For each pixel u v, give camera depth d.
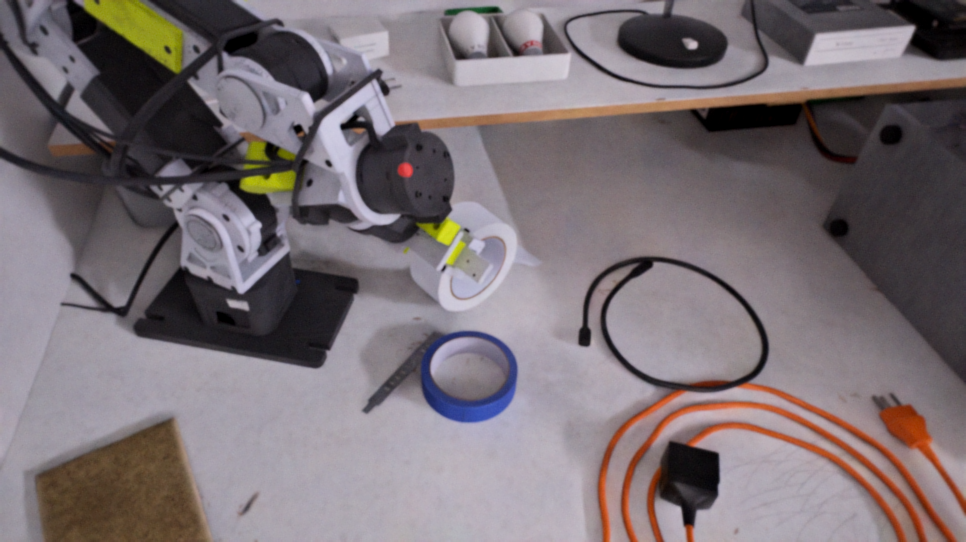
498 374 0.672
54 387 0.645
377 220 0.501
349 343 0.696
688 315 0.741
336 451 0.602
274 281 0.672
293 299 0.726
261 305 0.661
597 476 0.592
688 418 0.640
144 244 0.801
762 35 0.947
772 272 0.798
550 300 0.752
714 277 0.779
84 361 0.669
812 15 0.899
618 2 1.056
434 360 0.660
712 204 0.895
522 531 0.553
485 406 0.614
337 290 0.751
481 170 0.938
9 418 0.602
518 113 0.773
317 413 0.631
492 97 0.794
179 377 0.658
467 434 0.619
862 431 0.636
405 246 0.603
